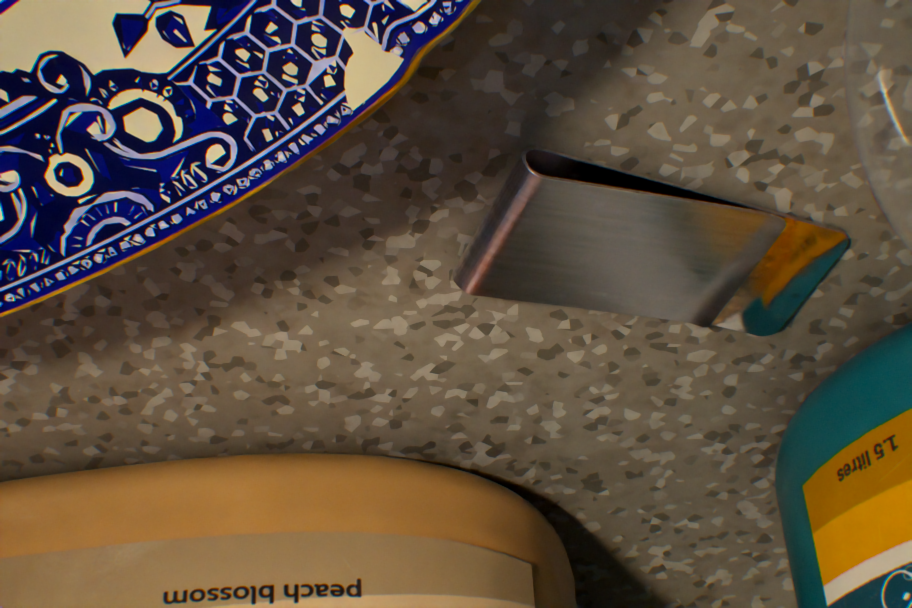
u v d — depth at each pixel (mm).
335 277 249
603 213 235
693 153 233
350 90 191
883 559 240
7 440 275
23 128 199
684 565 314
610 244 241
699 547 310
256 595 257
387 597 258
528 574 273
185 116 196
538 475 289
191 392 268
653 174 236
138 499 271
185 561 261
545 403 274
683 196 239
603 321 260
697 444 285
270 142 197
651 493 295
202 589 258
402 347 262
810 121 230
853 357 265
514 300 255
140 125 197
